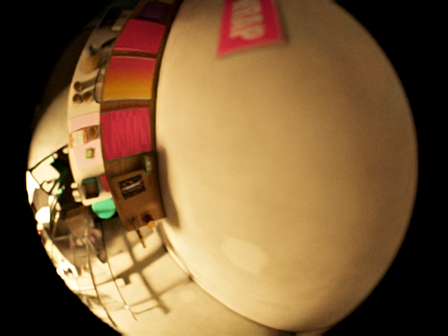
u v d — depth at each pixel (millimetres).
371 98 51
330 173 117
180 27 247
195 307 477
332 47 61
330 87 92
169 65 317
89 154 473
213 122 234
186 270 769
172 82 314
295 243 161
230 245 276
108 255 651
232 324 327
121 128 333
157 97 406
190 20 209
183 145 321
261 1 73
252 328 265
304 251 149
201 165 284
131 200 413
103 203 768
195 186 319
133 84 311
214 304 527
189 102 272
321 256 125
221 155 237
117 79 253
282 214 173
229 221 259
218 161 245
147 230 1220
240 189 222
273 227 188
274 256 193
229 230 266
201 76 230
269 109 158
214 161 253
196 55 226
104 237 838
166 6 174
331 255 111
